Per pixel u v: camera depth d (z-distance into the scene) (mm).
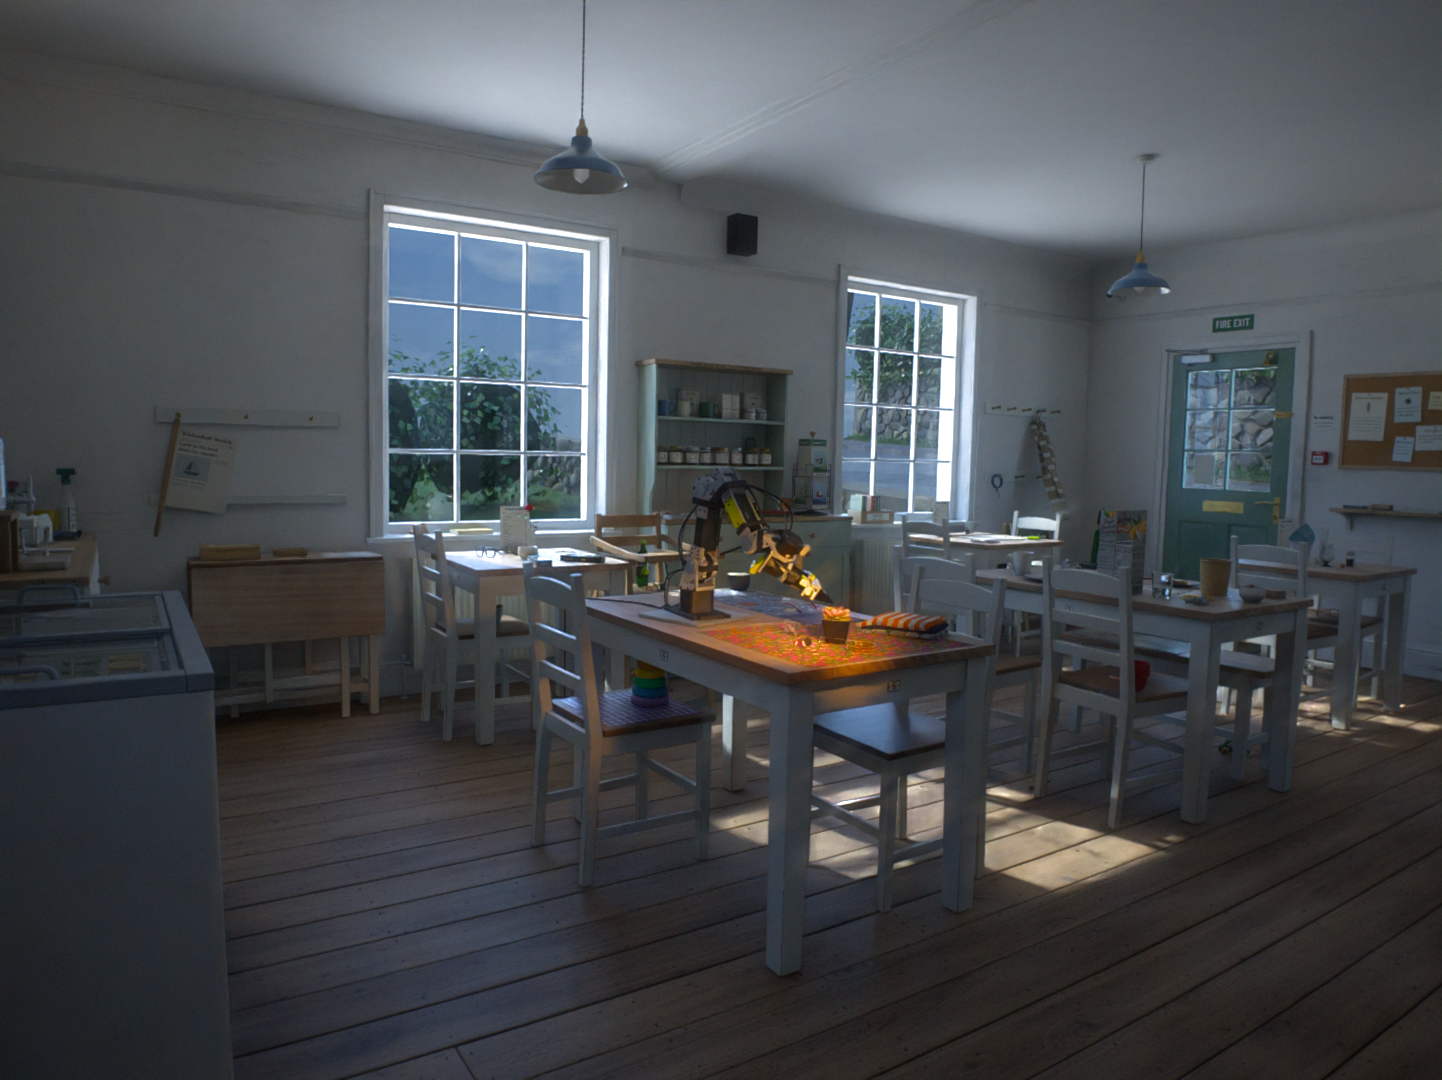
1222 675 3743
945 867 2587
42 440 3826
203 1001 1577
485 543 4922
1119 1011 2099
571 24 3405
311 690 4257
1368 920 2518
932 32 3372
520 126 4518
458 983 2167
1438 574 5477
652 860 2876
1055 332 7249
